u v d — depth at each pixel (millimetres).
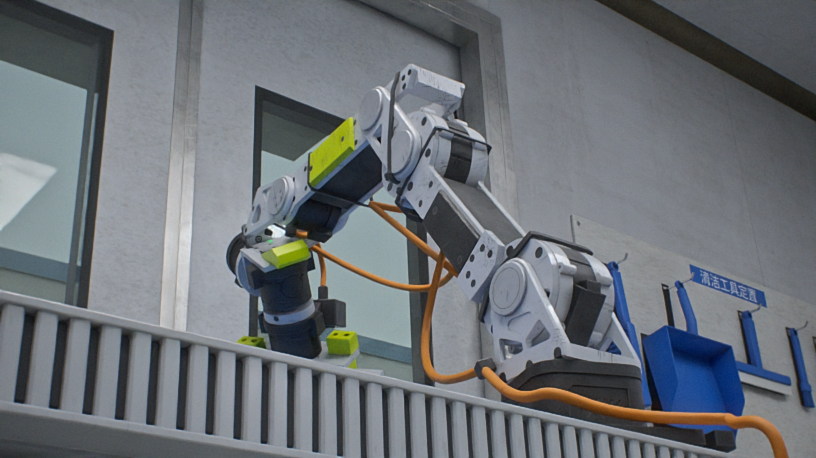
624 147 2612
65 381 393
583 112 2555
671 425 2245
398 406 488
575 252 835
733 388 2405
